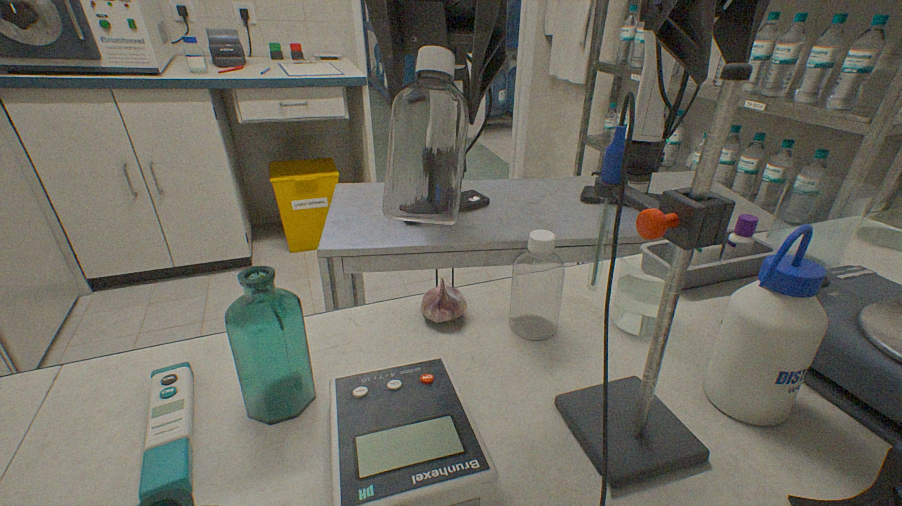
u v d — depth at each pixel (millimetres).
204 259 2309
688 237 349
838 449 486
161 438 455
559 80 3020
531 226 956
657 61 829
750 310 465
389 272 2416
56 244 2053
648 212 348
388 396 464
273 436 481
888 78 1496
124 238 2162
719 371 507
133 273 2299
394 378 490
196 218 2215
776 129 1798
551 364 569
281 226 2844
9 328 1674
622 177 388
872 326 519
